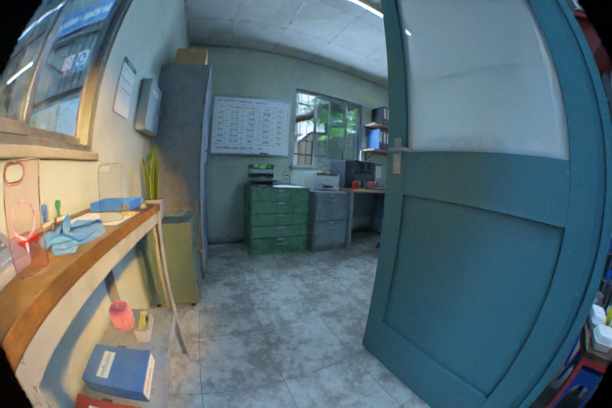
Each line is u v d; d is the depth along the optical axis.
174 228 1.105
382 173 3.562
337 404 0.647
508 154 0.395
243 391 0.678
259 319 1.228
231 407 0.579
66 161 0.329
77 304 0.146
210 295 1.415
